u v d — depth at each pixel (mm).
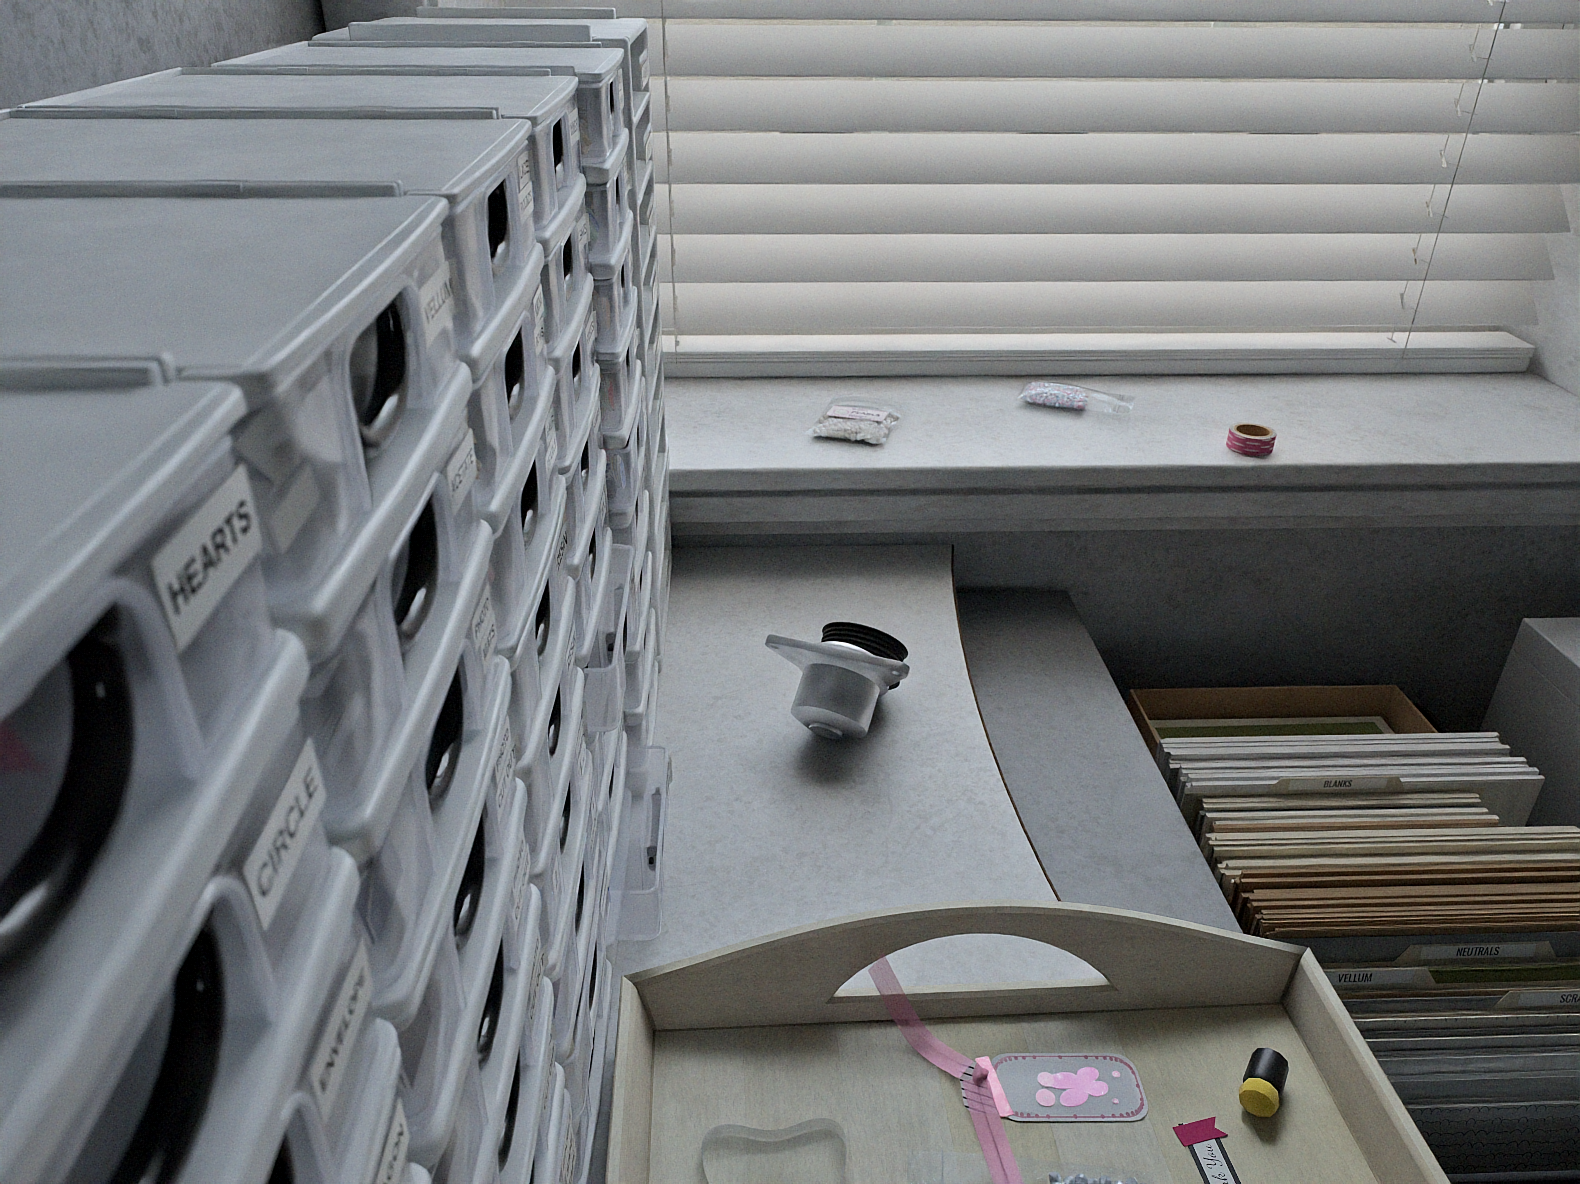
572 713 437
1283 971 540
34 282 189
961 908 525
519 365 356
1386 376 1105
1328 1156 475
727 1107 493
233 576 146
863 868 632
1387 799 802
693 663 809
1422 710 974
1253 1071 494
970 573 989
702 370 1082
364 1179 186
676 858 638
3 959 102
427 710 226
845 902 610
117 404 141
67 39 465
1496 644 1048
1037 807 738
